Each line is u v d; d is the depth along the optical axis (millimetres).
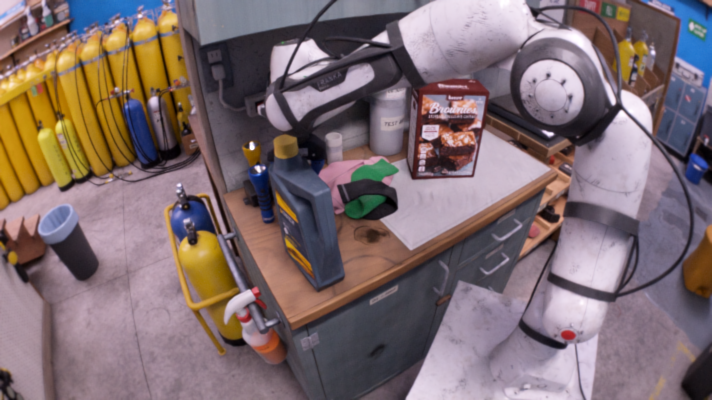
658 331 1372
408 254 806
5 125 2061
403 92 1025
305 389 1206
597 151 340
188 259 1164
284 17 544
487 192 980
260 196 841
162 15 2851
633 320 1474
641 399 1091
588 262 392
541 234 1636
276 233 869
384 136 1096
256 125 947
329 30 904
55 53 2340
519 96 322
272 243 841
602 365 1310
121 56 2334
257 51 830
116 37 2237
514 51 366
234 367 1440
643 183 330
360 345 964
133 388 1282
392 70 418
